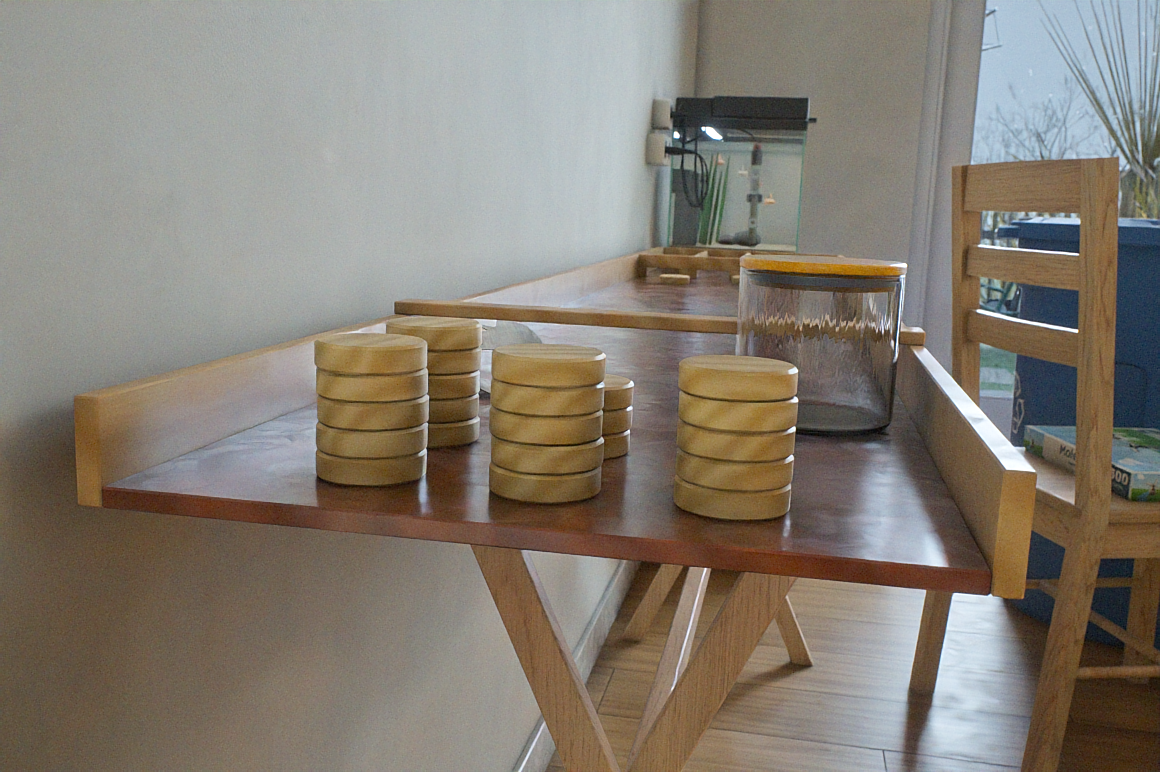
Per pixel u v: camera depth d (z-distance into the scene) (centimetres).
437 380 56.9
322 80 76.3
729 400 45.4
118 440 49.0
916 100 309.9
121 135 54.4
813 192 319.5
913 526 46.6
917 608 241.0
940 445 57.3
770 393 45.4
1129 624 206.6
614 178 196.0
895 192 315.1
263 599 73.0
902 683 202.2
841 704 192.6
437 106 100.2
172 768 63.3
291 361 65.3
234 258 66.1
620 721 183.1
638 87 215.9
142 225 56.6
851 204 318.0
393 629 98.4
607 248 194.0
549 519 45.5
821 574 42.3
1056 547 229.3
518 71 126.9
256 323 69.4
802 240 322.3
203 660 65.8
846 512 48.4
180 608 62.9
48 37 48.7
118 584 56.8
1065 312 221.2
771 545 43.2
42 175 49.0
